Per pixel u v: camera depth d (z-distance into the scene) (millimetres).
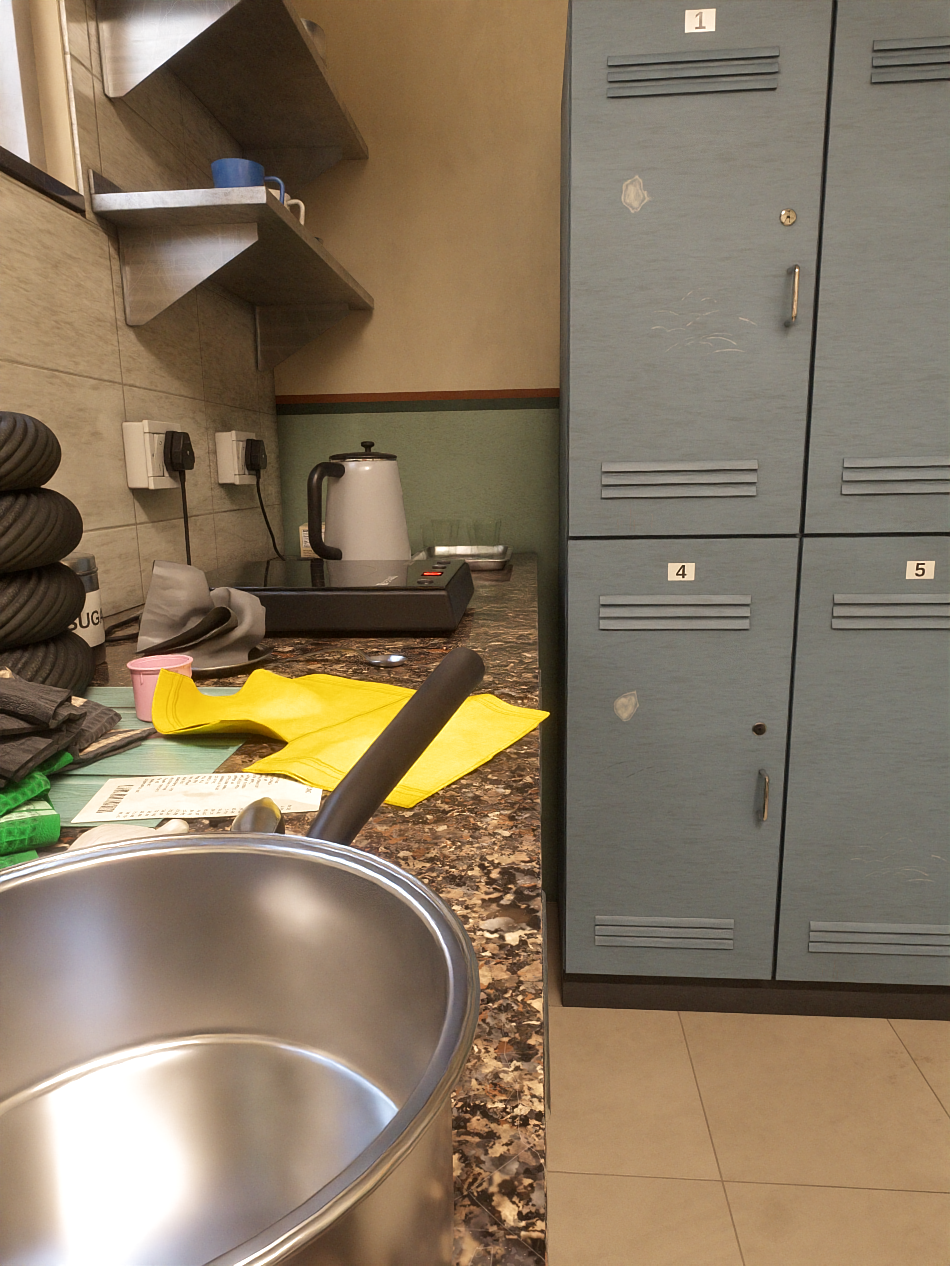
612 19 1271
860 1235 1162
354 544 1387
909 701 1444
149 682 637
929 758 1462
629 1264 1126
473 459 1866
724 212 1312
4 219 918
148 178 1260
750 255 1322
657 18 1266
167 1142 240
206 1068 269
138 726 638
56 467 668
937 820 1483
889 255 1305
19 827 421
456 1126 246
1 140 1032
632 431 1391
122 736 589
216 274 1457
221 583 994
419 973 231
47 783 470
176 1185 225
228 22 1201
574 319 1363
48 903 256
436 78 1717
